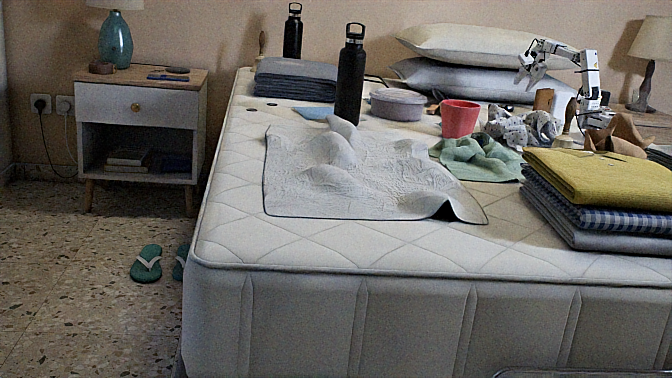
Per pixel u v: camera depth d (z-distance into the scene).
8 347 1.577
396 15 2.657
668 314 0.977
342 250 0.938
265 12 2.597
